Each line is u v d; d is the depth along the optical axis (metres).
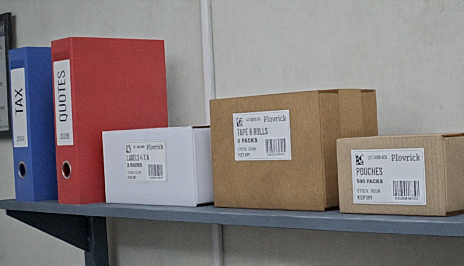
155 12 1.924
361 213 1.235
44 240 2.287
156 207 1.527
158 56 1.819
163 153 1.548
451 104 1.402
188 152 1.501
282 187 1.357
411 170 1.171
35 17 2.284
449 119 1.405
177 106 1.880
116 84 1.742
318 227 1.236
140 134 1.594
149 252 1.967
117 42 1.747
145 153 1.584
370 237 1.526
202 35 1.797
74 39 1.676
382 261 1.508
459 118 1.392
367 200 1.225
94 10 2.089
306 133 1.319
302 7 1.620
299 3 1.625
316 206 1.310
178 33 1.871
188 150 1.501
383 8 1.491
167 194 1.545
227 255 1.785
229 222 1.365
